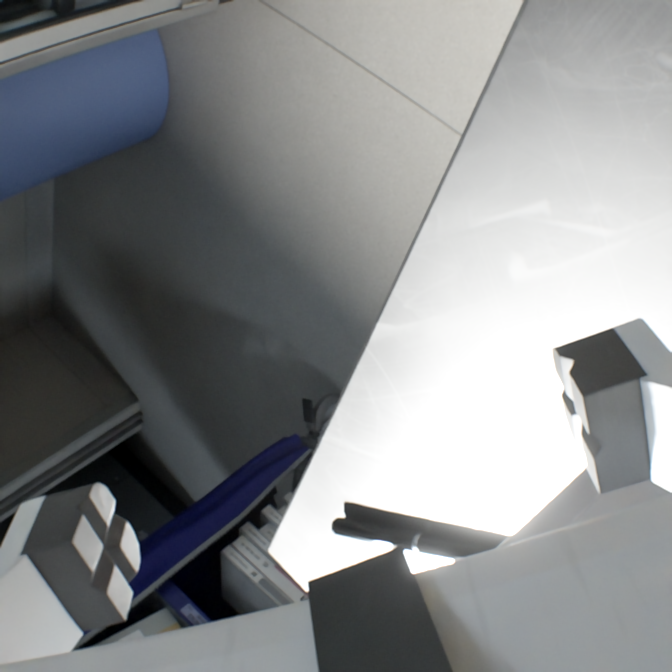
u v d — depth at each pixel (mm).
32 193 2531
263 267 1923
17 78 1550
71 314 2972
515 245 275
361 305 1731
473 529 369
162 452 2962
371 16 1334
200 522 1602
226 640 71
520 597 64
